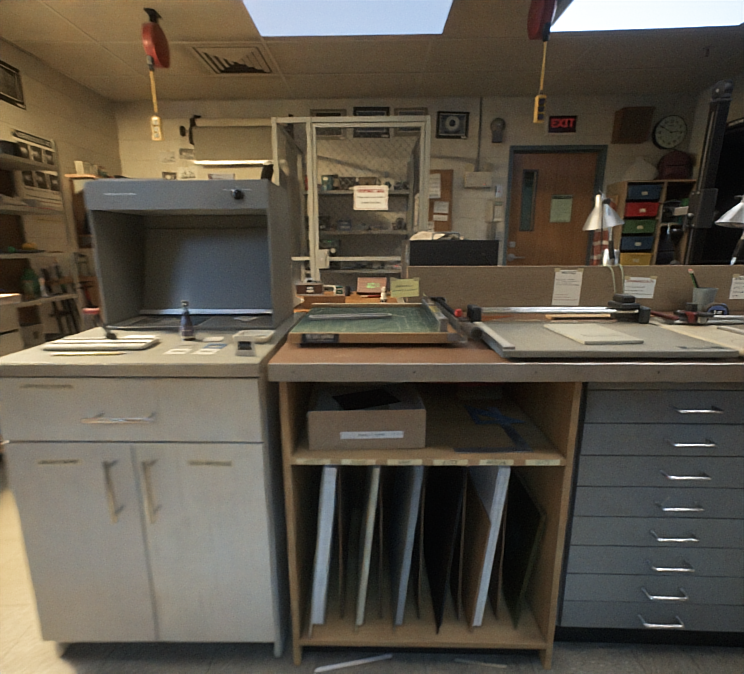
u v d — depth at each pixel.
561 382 1.058
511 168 4.352
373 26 2.671
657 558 1.125
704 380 0.961
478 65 3.463
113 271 1.390
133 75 3.638
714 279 1.629
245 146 4.109
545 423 1.156
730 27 2.924
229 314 1.554
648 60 3.413
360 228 4.379
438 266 1.636
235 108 4.280
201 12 2.654
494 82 3.834
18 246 3.123
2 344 2.231
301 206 4.055
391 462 1.041
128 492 1.057
